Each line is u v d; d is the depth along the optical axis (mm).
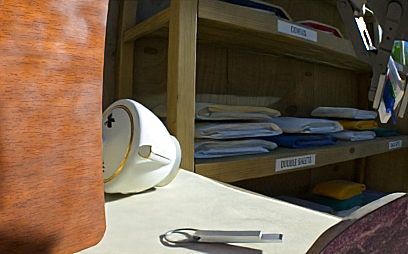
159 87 1037
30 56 158
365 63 1337
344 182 1380
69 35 182
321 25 987
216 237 225
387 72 255
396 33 218
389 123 1679
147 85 1011
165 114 855
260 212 302
